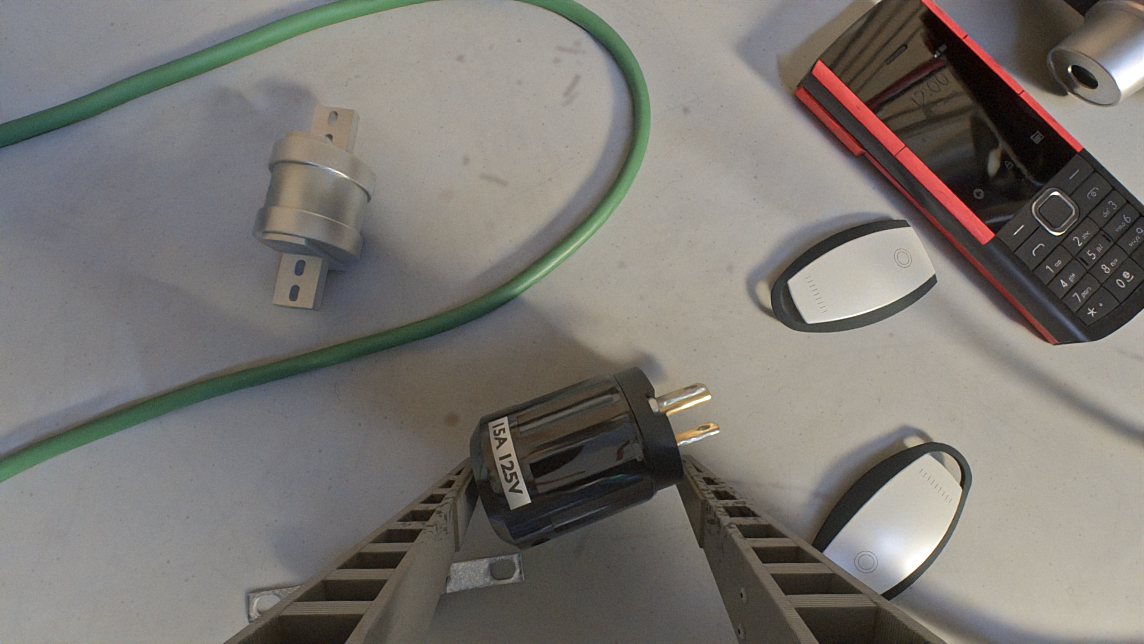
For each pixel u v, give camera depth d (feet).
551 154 0.532
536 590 0.468
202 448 0.477
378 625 0.223
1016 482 0.498
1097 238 0.493
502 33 0.551
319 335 0.496
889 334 0.516
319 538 0.469
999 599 0.481
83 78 0.528
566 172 0.530
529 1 0.548
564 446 0.366
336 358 0.477
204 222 0.509
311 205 0.425
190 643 0.452
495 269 0.512
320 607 0.231
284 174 0.426
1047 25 0.576
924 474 0.476
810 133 0.546
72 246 0.501
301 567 0.465
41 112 0.501
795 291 0.501
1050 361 0.517
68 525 0.463
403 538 0.313
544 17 0.556
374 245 0.512
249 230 0.510
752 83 0.552
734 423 0.497
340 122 0.473
